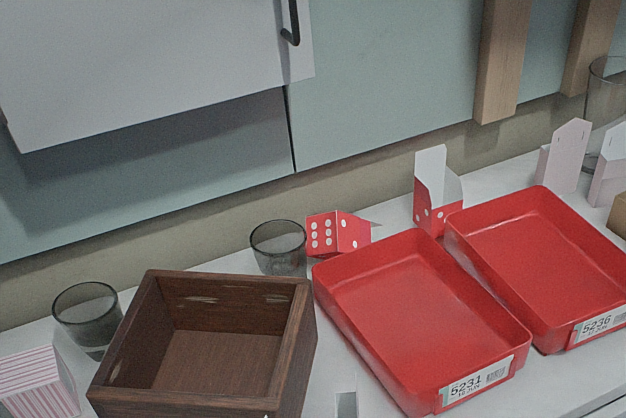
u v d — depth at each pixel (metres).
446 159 0.963
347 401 0.638
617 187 0.922
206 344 0.759
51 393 0.669
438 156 0.860
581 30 0.870
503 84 0.861
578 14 0.863
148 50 0.566
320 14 0.697
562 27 0.874
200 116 0.708
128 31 0.548
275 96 0.736
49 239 0.719
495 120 0.898
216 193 0.784
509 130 0.987
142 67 0.573
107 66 0.558
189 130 0.713
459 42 0.809
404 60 0.787
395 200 0.954
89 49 0.542
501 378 0.725
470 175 0.995
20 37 0.512
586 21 0.858
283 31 0.608
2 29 0.503
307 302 0.694
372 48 0.755
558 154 0.899
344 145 0.829
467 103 0.882
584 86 0.939
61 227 0.716
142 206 0.748
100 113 0.582
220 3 0.568
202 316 0.751
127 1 0.532
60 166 0.671
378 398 0.721
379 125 0.835
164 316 0.740
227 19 0.581
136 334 0.673
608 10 0.863
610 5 0.859
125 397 0.600
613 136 0.878
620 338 0.778
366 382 0.736
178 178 0.746
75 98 0.563
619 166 0.893
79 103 0.567
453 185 0.879
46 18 0.512
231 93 0.629
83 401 0.720
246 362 0.741
